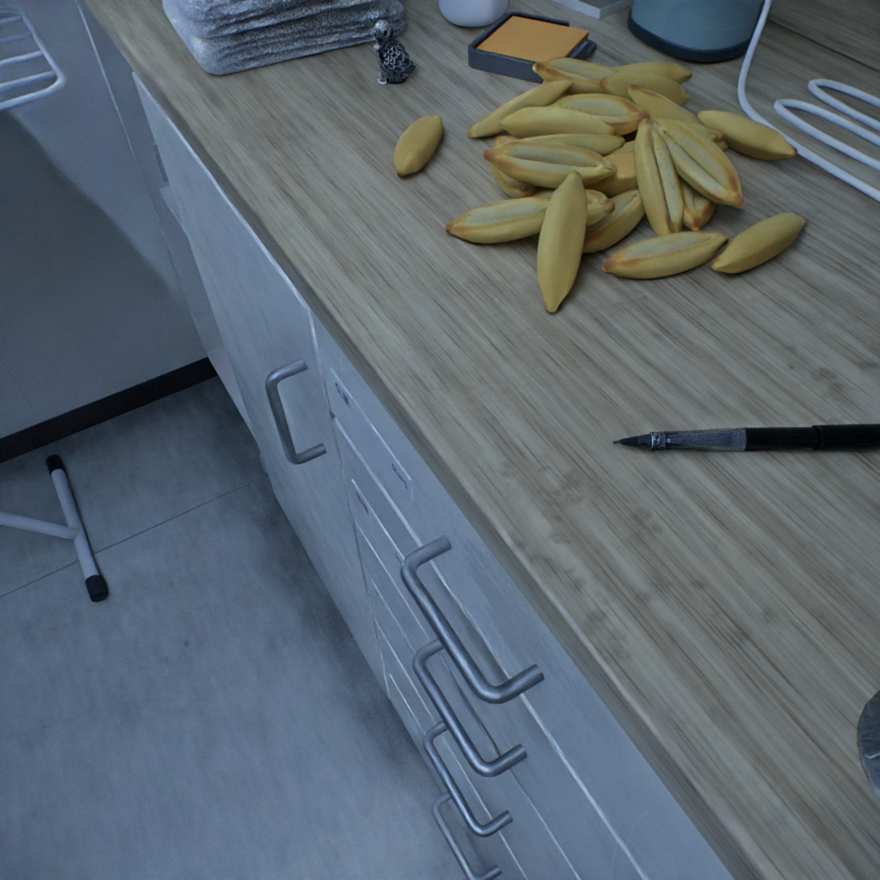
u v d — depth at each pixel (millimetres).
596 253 499
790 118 595
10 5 1040
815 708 307
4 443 1505
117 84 1148
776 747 298
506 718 517
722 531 361
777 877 270
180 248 1388
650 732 305
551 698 407
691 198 508
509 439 401
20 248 1268
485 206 498
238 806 1110
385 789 1119
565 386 424
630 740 331
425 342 450
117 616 1310
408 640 688
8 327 1350
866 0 630
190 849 1075
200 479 1493
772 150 539
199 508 1449
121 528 1425
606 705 336
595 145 504
